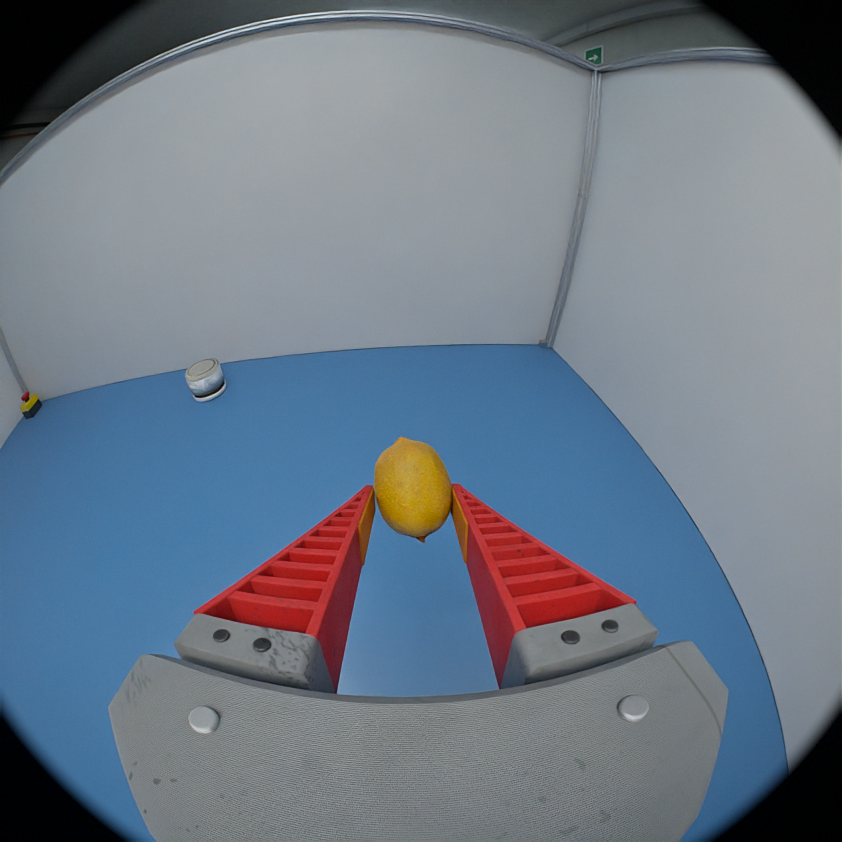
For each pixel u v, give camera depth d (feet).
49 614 0.580
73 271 1.293
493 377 2.296
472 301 2.413
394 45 0.961
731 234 0.830
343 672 0.849
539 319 2.621
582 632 0.182
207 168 1.295
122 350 1.934
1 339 1.105
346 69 1.054
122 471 1.371
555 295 2.474
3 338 1.136
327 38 0.839
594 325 2.140
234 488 1.408
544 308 2.550
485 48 1.003
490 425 1.880
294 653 0.172
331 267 2.029
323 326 2.327
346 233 1.883
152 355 2.071
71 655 0.508
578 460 1.686
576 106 1.316
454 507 0.524
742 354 0.967
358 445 1.697
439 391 2.118
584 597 0.233
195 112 0.964
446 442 1.751
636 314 1.689
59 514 1.018
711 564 1.101
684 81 0.524
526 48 0.980
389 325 2.436
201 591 0.984
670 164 1.002
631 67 0.772
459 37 0.935
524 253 2.181
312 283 2.078
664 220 1.235
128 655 0.662
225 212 1.555
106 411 1.774
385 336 2.495
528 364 2.493
